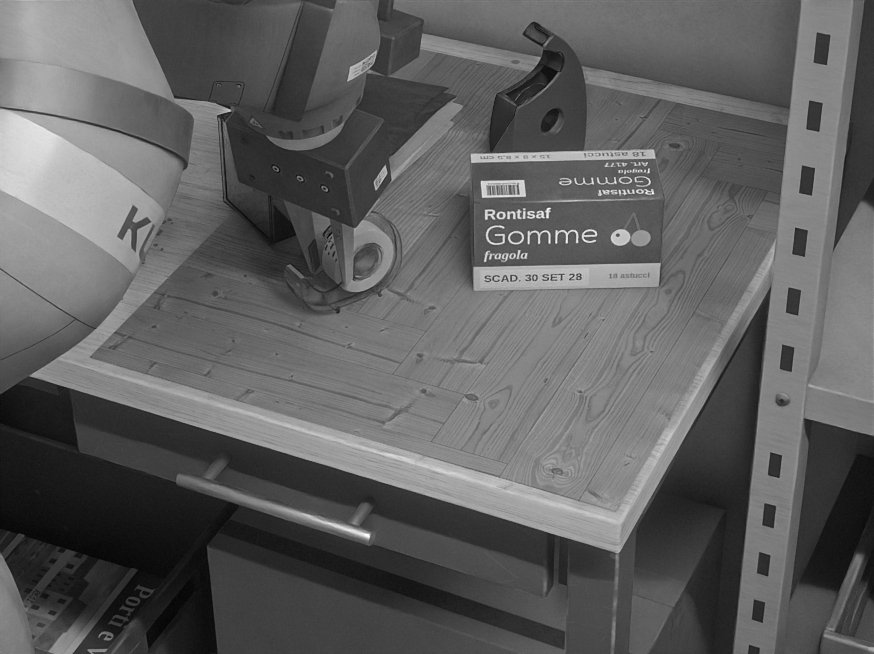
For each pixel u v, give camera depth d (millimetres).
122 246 903
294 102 1278
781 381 1448
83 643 2240
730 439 2097
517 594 1974
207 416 1520
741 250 1654
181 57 1241
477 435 1468
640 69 1904
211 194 1750
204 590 2230
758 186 1733
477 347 1555
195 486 1552
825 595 1804
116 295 918
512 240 1588
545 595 1507
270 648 2087
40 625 2265
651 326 1571
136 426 1614
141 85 905
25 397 2587
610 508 1398
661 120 1829
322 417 1490
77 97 877
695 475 2145
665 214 1701
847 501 1907
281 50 1250
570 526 1410
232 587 2062
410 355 1549
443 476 1440
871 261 1567
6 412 2622
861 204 1634
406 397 1507
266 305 1609
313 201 1465
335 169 1418
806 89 1311
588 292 1611
